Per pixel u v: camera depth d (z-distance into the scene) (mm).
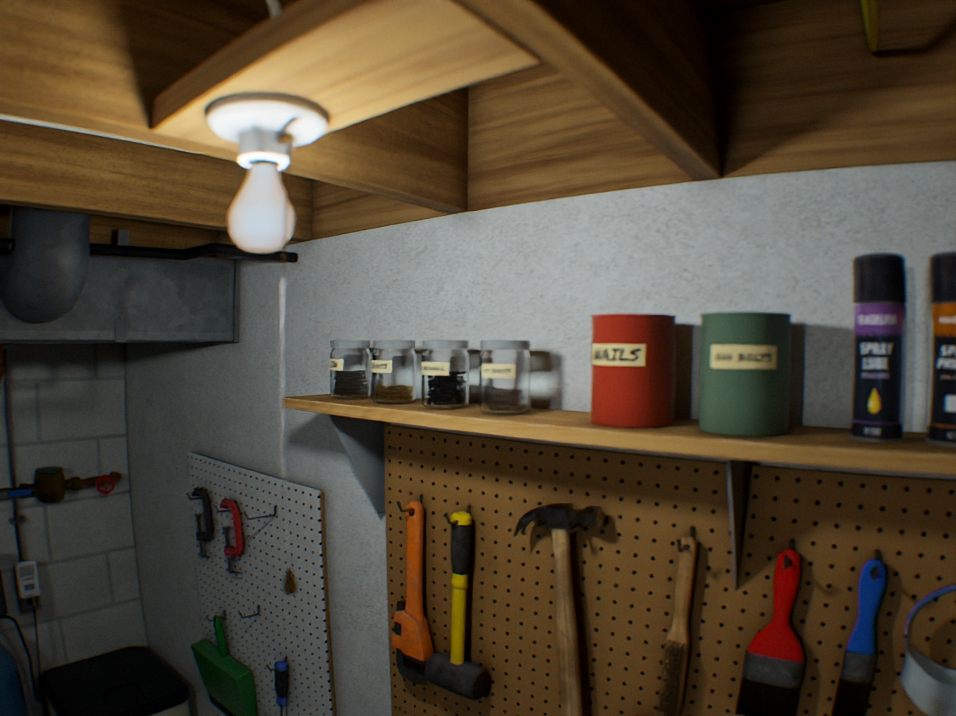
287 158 492
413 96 482
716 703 679
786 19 630
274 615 1284
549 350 864
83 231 942
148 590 1826
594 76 437
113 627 1785
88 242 966
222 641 1408
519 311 894
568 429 667
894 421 500
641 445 614
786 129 644
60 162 781
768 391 565
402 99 488
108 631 1769
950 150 527
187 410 1558
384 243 1067
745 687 632
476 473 918
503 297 911
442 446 959
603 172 799
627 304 788
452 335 973
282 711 1251
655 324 647
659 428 648
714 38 690
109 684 1532
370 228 1085
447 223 977
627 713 757
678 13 582
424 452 983
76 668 1585
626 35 452
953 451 440
